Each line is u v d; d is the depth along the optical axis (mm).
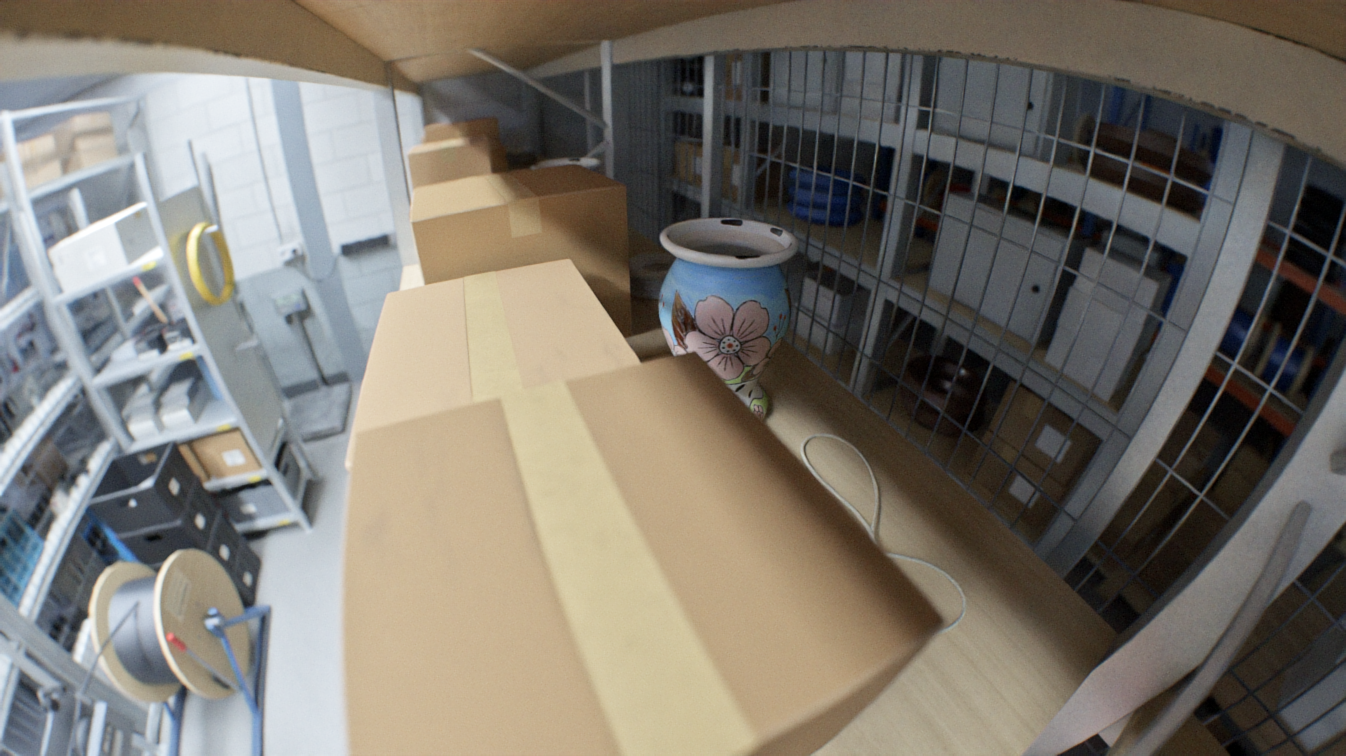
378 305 3005
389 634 188
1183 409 332
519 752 149
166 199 1170
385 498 261
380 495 262
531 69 2351
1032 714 321
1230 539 221
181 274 1274
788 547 238
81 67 90
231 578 1521
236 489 1980
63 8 54
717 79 1035
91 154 1260
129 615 913
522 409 337
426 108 2501
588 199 769
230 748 1057
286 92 2046
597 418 329
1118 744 265
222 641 1204
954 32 387
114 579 1008
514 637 194
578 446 305
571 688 175
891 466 640
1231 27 139
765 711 166
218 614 1230
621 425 322
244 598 1567
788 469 286
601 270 848
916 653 202
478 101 2614
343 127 2330
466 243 715
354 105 2293
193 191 1372
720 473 285
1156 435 366
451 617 200
